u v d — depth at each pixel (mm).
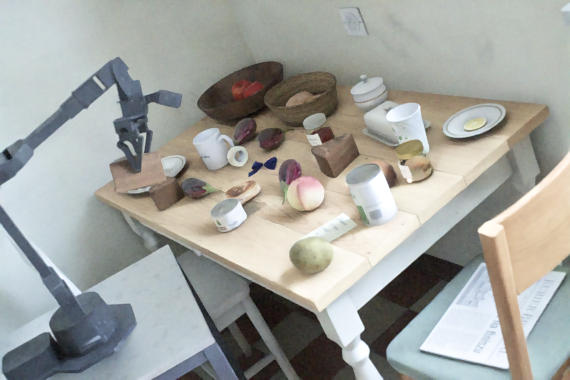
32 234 2439
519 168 1796
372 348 2468
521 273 1291
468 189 1744
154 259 1913
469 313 1697
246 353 2694
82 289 2560
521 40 1720
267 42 2609
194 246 1908
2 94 2317
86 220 2526
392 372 2340
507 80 1828
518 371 1394
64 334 1634
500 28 1748
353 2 2112
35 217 2434
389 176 1704
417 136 1751
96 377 1580
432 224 1702
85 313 1649
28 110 2366
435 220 1705
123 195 2340
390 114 1785
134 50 2513
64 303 1613
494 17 1742
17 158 1498
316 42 2374
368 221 1614
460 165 1676
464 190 1737
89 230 2538
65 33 2385
